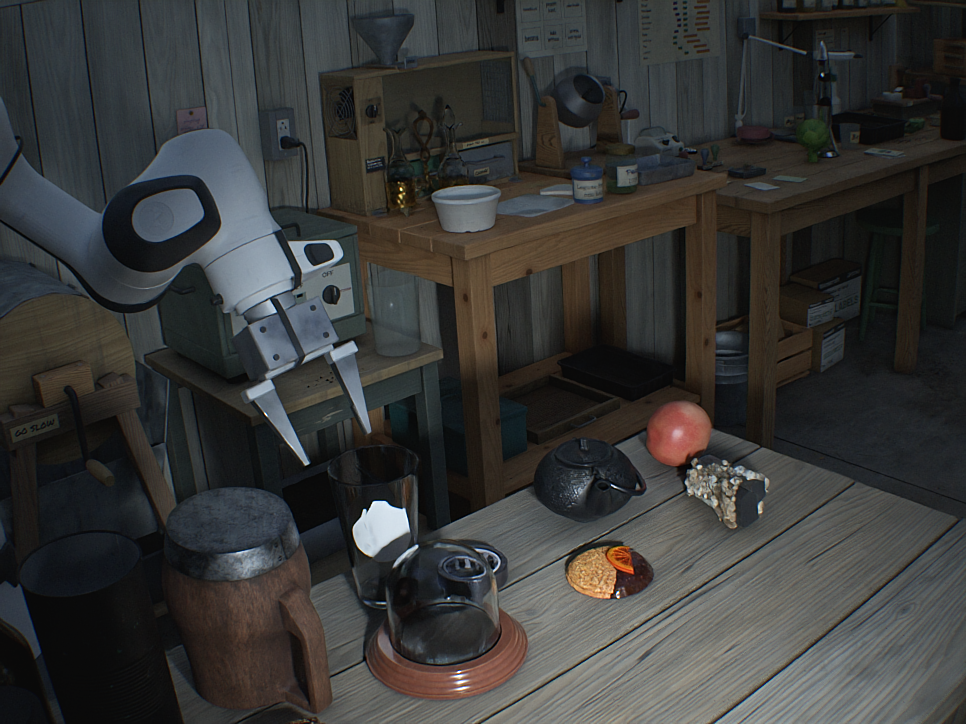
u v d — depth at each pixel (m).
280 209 2.564
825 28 4.000
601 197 2.590
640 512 1.230
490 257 2.398
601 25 3.217
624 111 3.372
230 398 2.200
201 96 2.445
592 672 0.961
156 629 0.830
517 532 1.206
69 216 1.061
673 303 3.759
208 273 1.046
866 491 1.227
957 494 2.838
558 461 1.190
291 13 2.539
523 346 3.331
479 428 2.482
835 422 3.331
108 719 0.800
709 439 1.389
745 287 4.023
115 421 1.908
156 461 1.958
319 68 2.632
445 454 2.684
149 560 2.052
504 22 2.973
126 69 2.305
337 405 2.263
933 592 1.022
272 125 2.535
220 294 1.043
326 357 1.096
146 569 2.054
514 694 0.939
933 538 1.117
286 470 2.869
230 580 0.866
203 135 1.032
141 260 0.975
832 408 3.429
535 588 1.098
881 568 1.074
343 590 1.115
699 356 2.971
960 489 2.862
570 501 1.165
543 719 0.904
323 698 0.922
